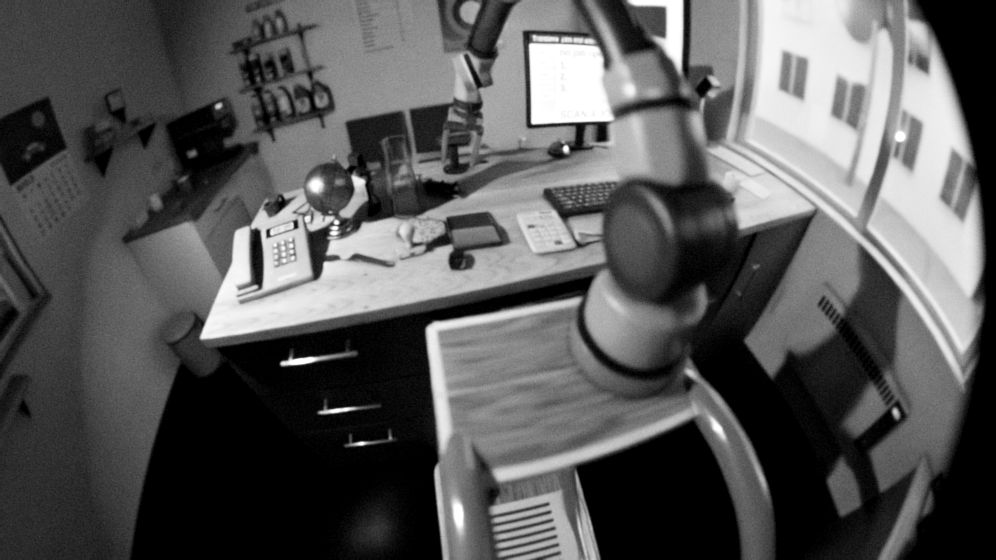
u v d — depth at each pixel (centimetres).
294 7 176.1
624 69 23.6
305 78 211.5
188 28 166.1
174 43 170.0
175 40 168.7
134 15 125.1
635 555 73.4
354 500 113.3
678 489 86.4
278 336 63.6
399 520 105.2
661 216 23.4
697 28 97.5
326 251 79.5
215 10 163.4
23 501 38.9
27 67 56.1
